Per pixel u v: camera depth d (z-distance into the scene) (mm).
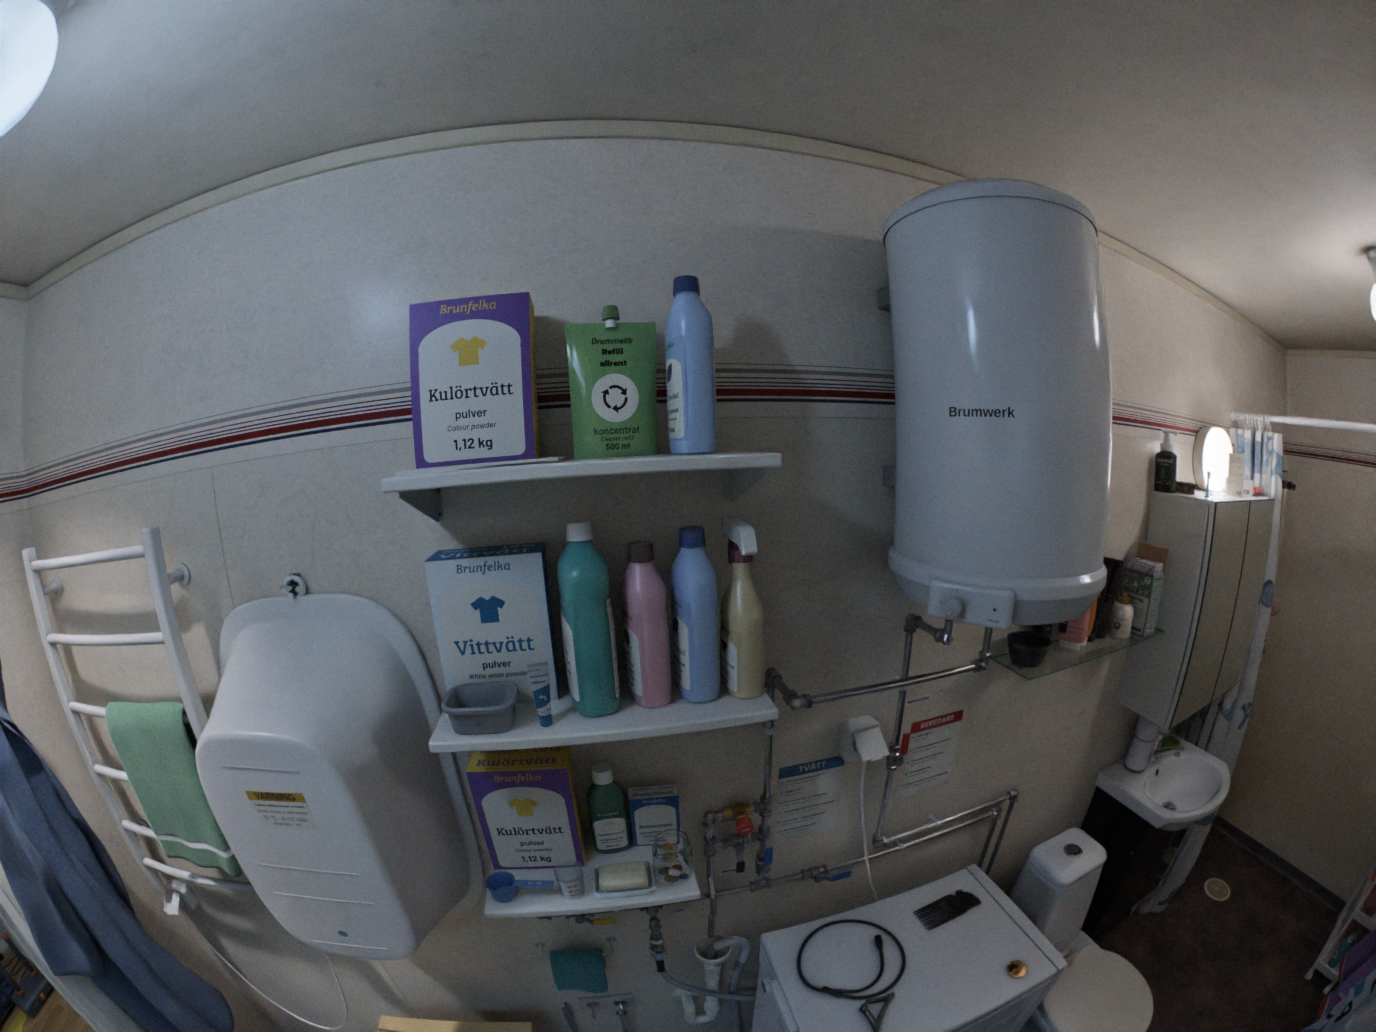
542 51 467
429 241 668
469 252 684
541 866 812
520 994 1004
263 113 416
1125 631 979
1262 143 281
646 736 675
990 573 598
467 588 696
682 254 742
